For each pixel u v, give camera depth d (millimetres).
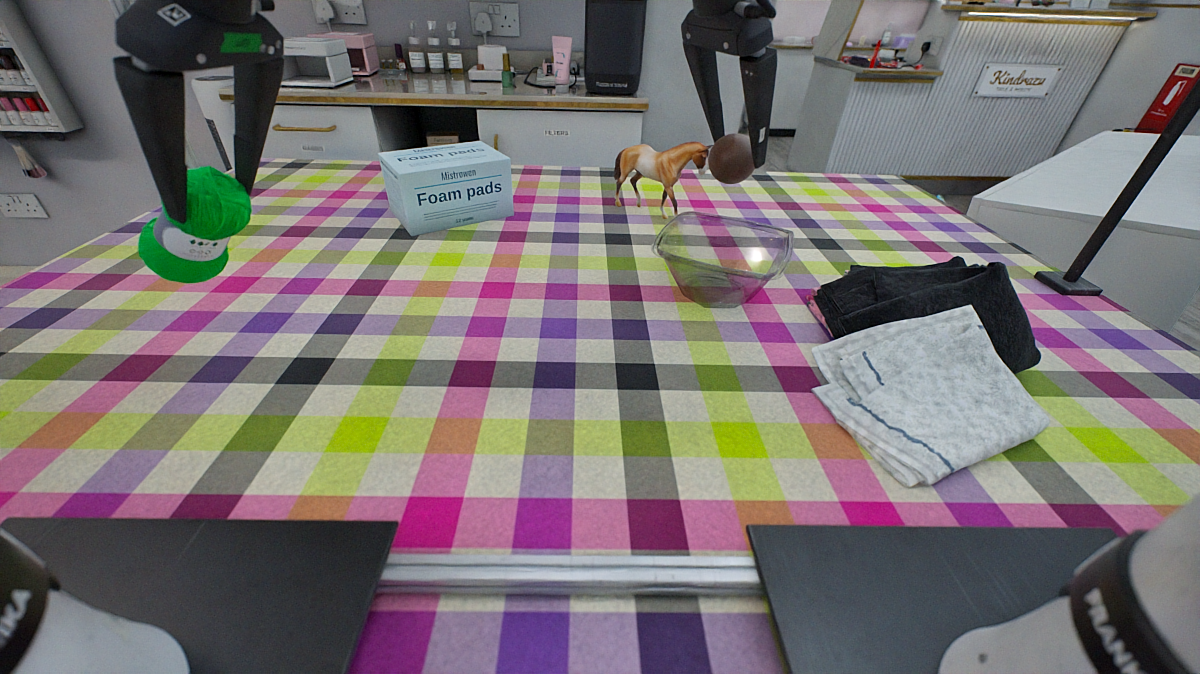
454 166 828
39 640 208
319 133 1250
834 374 563
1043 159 3230
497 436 476
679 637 332
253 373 542
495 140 1249
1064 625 230
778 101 4348
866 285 627
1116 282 872
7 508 397
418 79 1374
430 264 766
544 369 562
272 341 591
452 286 712
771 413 514
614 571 349
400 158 854
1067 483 450
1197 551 179
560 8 1474
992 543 368
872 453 468
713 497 426
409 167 814
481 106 1223
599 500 420
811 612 323
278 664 289
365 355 574
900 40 4250
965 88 2944
